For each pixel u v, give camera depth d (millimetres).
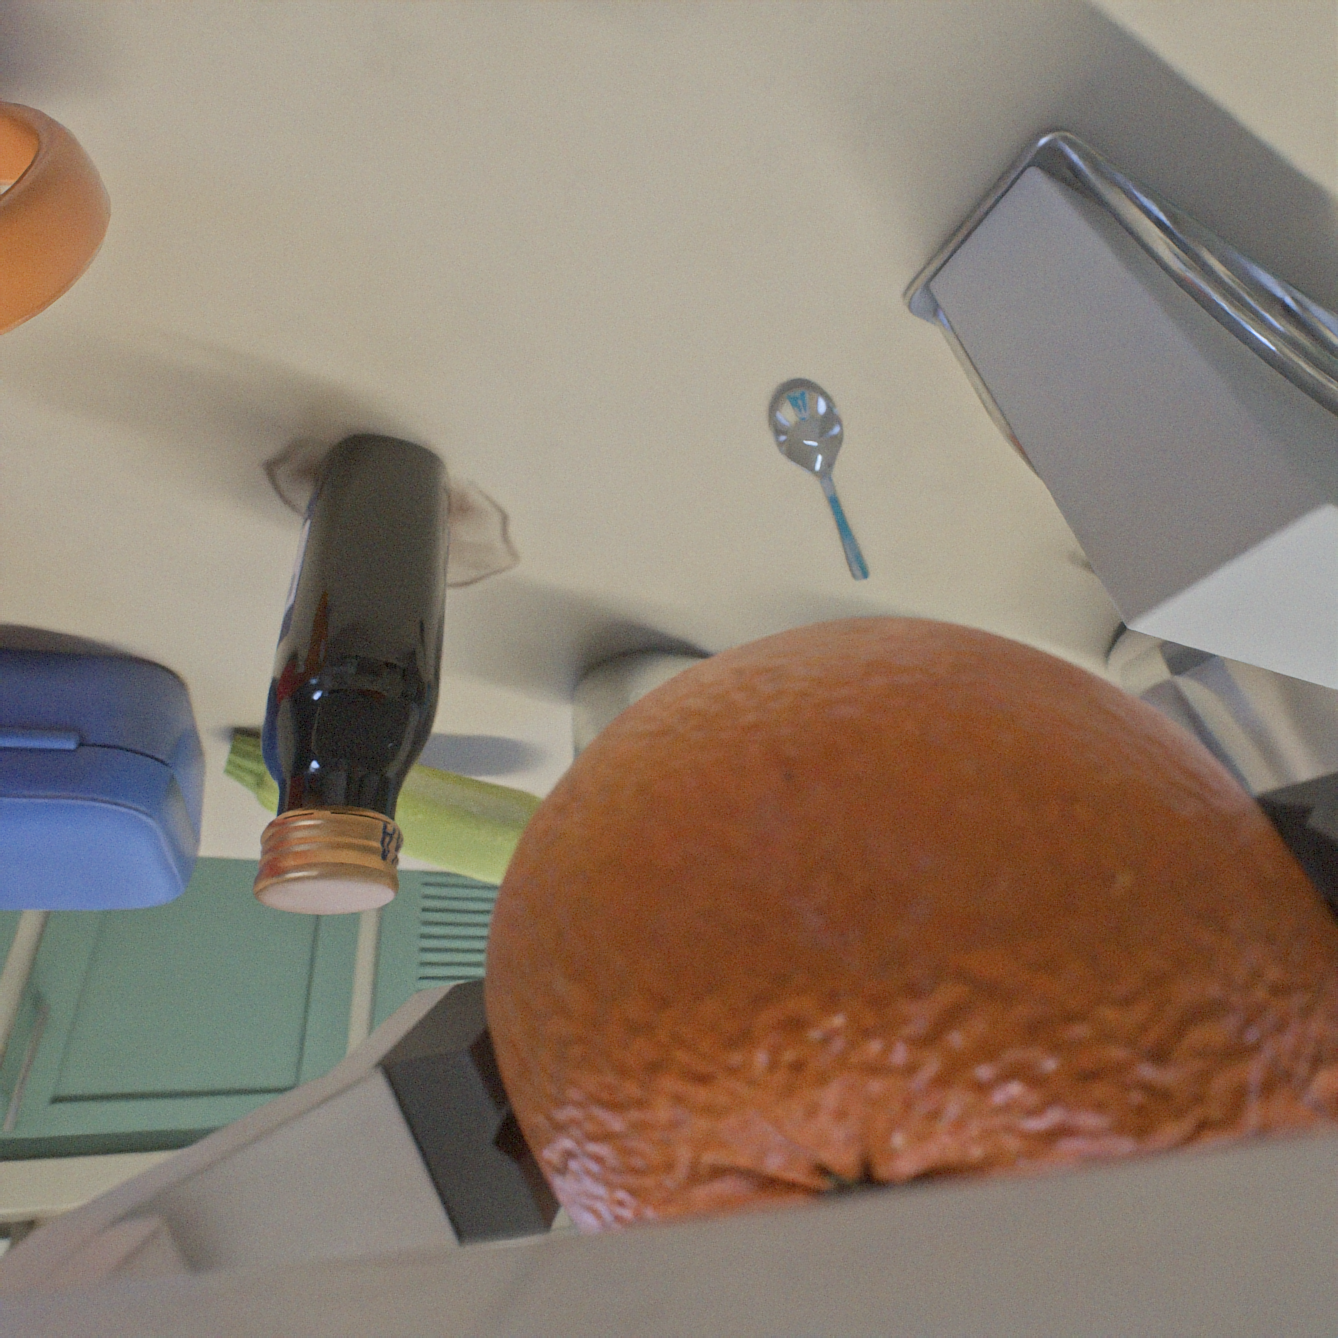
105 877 331
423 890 1567
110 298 204
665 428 259
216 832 480
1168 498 148
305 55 166
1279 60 186
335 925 1453
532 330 225
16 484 250
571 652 359
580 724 352
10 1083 1130
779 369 245
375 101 174
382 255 203
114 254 195
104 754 296
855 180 200
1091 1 173
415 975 1465
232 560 288
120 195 184
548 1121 54
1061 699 53
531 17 165
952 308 210
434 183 190
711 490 284
